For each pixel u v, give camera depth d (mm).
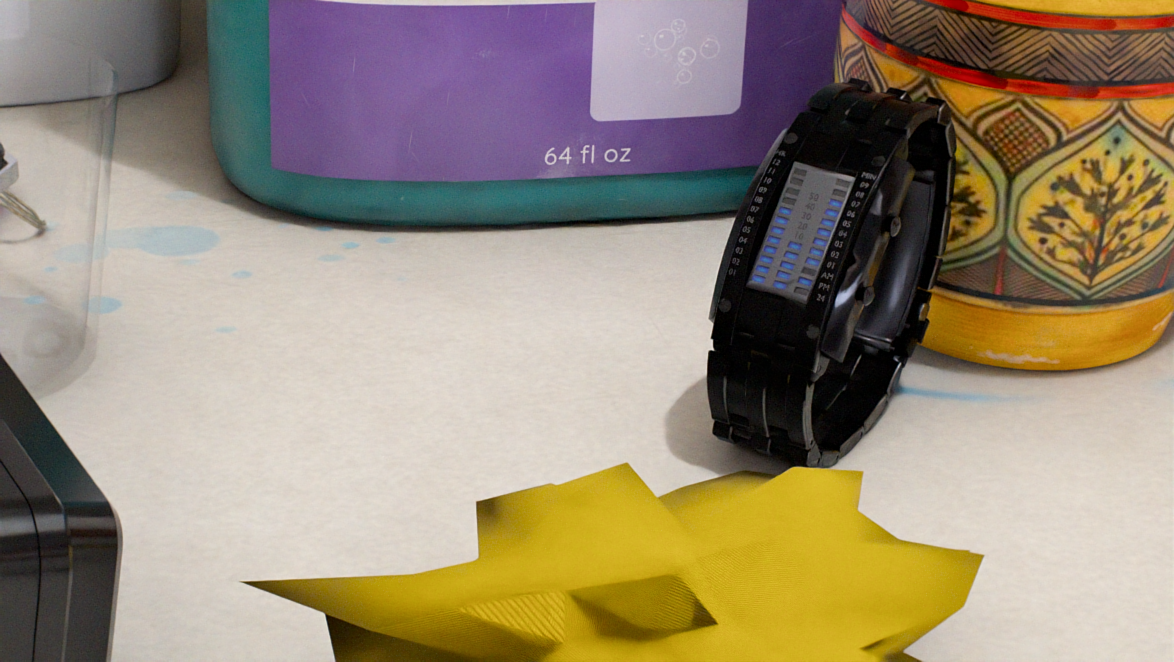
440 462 490
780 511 413
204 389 513
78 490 388
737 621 391
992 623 447
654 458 495
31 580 364
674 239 587
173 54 662
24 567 363
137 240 575
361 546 461
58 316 540
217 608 441
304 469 486
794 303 473
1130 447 506
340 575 452
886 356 515
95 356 524
